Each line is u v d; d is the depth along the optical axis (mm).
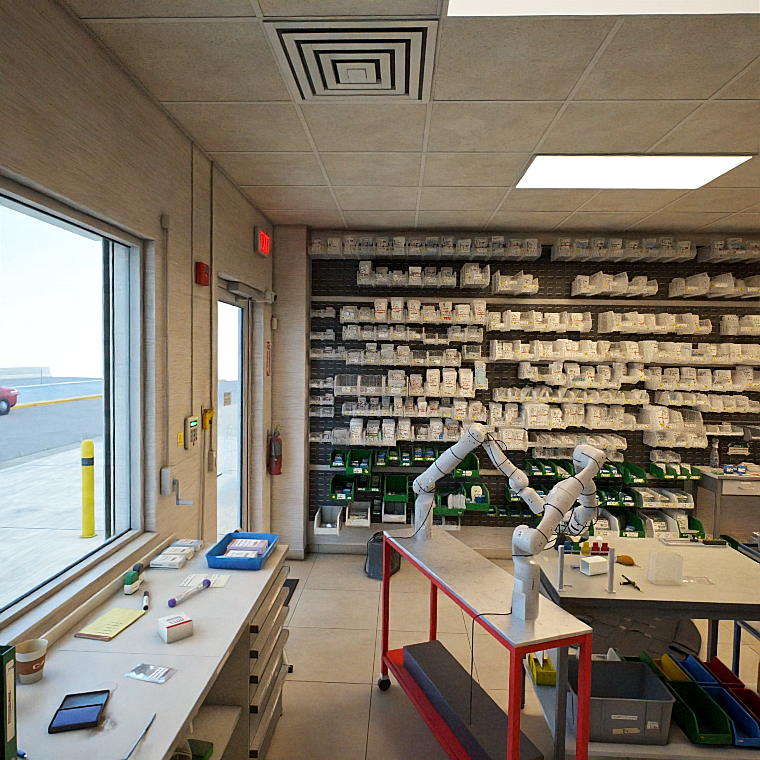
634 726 2234
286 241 4816
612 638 3576
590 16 1798
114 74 2147
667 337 4885
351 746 2582
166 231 2604
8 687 1153
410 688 2685
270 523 4926
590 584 2261
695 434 4770
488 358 4964
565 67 2141
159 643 1743
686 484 4938
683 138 2800
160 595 2089
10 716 1160
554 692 2586
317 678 3122
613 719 2235
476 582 2324
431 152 3043
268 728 2417
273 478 4920
